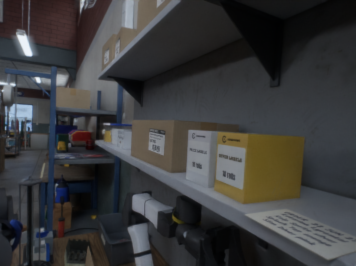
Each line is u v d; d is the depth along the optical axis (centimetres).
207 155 42.5
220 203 34.8
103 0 268.6
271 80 54.9
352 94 40.5
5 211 28.4
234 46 67.6
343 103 41.8
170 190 102.1
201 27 59.4
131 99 161.5
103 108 252.8
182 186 45.1
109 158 185.1
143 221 86.1
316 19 46.4
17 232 28.5
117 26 203.8
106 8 251.1
